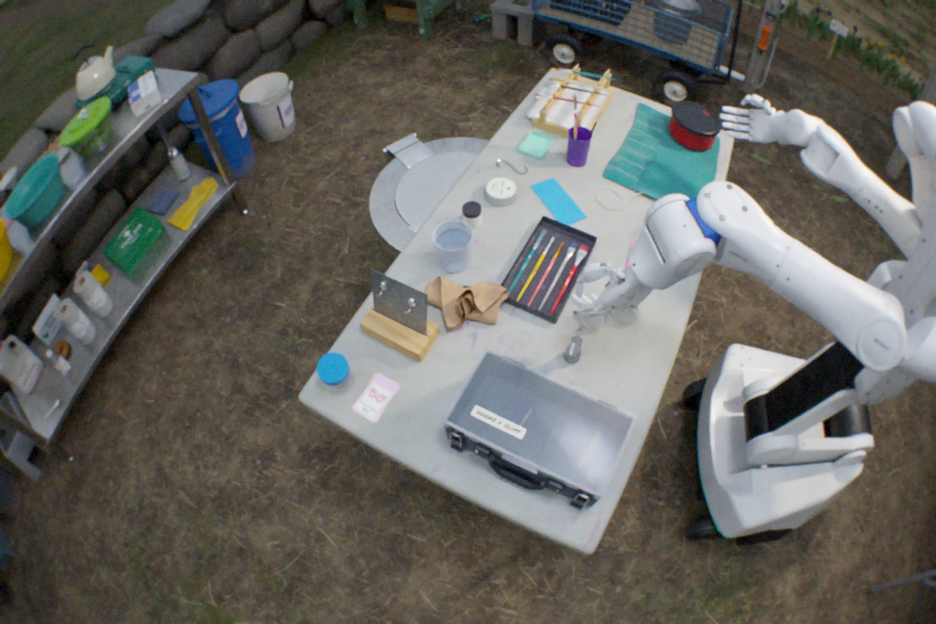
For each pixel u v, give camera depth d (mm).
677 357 1767
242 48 2491
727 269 1965
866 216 2153
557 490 770
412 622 1324
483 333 993
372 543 1460
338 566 1416
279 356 1808
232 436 1642
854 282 537
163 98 1452
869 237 2072
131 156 2122
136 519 1446
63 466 1524
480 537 1470
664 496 1507
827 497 1097
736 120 1055
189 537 1433
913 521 1292
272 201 2225
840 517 1379
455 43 2912
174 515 1471
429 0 2762
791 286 586
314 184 2266
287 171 2328
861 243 2049
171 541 1418
